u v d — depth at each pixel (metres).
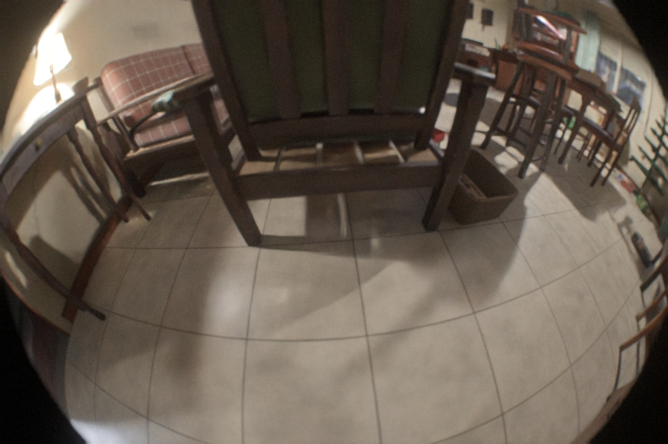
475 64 3.108
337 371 0.426
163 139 0.819
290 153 0.622
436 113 0.502
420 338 0.473
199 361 0.416
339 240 0.726
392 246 0.699
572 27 0.293
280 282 0.613
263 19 0.290
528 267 0.578
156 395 0.305
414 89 0.469
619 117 0.957
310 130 0.536
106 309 0.461
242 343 0.471
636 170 0.849
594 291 0.422
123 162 0.785
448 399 0.341
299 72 0.417
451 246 0.682
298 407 0.356
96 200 0.650
